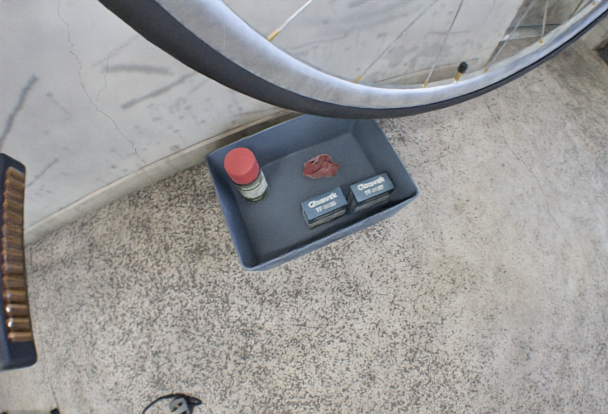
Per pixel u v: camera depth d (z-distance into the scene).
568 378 0.452
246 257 0.531
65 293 0.617
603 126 0.663
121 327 0.584
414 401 0.494
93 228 0.671
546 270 0.549
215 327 0.576
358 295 0.578
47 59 0.286
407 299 0.566
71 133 0.431
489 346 0.513
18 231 0.079
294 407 0.511
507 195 0.618
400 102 0.309
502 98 0.712
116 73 0.374
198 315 0.586
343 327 0.560
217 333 0.572
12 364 0.056
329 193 0.558
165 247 0.640
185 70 0.434
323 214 0.547
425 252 0.594
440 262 0.584
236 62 0.180
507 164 0.644
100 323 0.589
